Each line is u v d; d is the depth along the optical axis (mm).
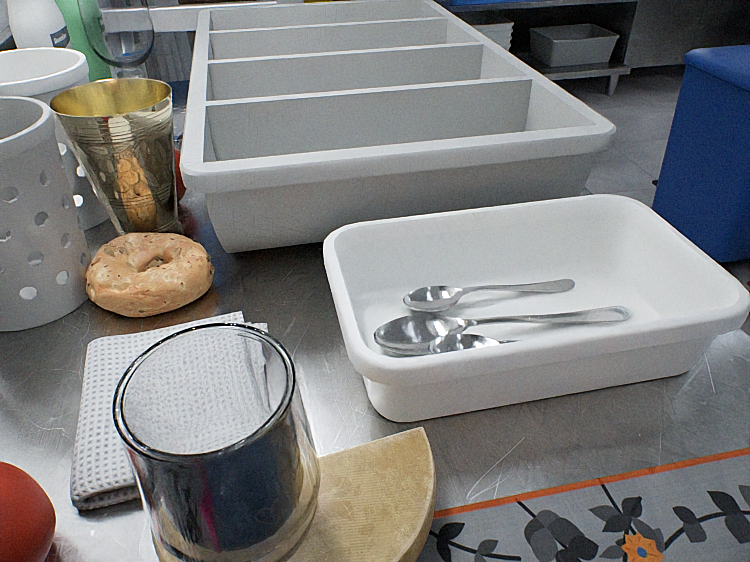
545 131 440
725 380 369
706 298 371
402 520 263
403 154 411
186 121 465
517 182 462
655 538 284
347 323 325
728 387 364
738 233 1815
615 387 366
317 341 403
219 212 423
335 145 536
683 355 353
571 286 441
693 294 381
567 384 348
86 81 489
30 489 265
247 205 425
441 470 318
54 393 367
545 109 524
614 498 302
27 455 329
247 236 446
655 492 305
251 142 519
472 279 449
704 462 319
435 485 283
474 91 535
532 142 426
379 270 430
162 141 450
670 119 3088
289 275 466
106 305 414
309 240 473
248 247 464
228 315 406
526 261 453
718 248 1864
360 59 622
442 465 321
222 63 595
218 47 703
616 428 340
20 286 396
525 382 337
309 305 435
